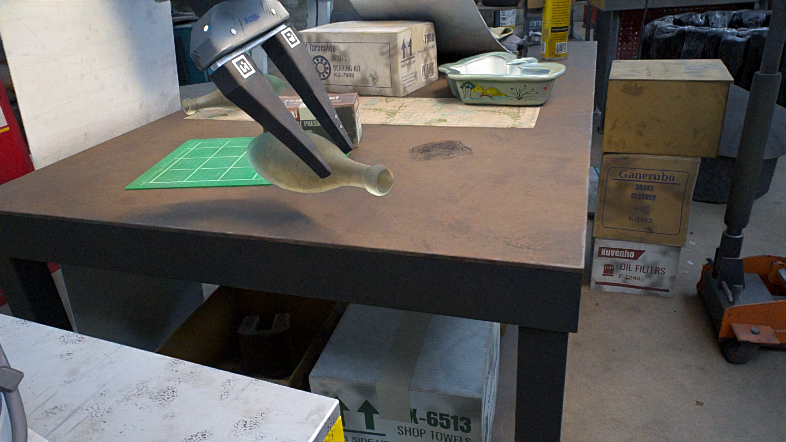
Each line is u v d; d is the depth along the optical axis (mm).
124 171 853
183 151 915
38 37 844
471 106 1044
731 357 1339
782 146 1303
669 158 1437
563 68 1002
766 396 1250
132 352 514
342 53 1175
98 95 977
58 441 422
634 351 1414
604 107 2942
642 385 1307
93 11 929
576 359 1403
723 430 1175
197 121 1093
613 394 1288
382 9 1248
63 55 893
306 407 436
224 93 505
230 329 1254
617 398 1276
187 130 1039
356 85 1190
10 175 1827
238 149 904
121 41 1000
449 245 570
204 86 3235
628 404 1258
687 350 1404
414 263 571
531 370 593
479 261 544
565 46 1366
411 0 1183
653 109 1409
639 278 1610
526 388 605
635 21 2881
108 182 814
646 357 1391
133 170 854
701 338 1440
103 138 1009
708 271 1518
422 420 826
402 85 1147
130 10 1004
